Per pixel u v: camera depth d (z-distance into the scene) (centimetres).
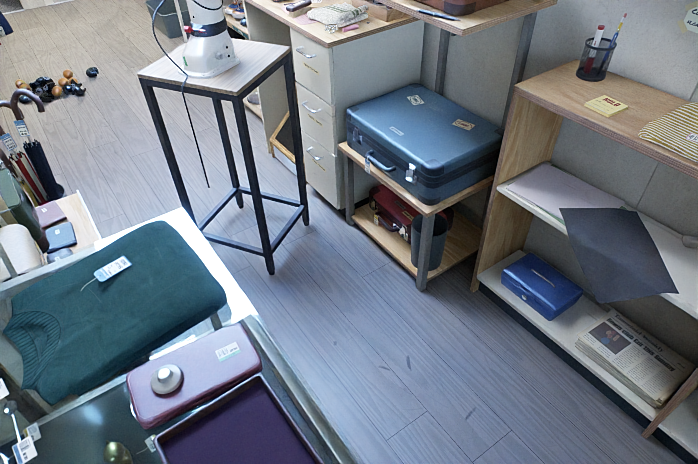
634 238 145.9
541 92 139.2
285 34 250.7
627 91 137.9
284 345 189.0
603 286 145.2
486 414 166.1
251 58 174.3
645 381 155.1
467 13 139.9
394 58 204.0
